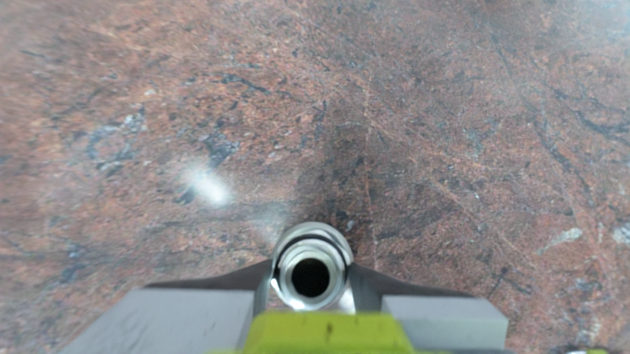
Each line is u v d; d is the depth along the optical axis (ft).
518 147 0.709
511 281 0.638
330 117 0.702
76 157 0.650
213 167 0.660
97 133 0.664
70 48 0.707
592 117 0.737
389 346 0.175
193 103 0.692
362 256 0.634
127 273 0.603
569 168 0.703
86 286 0.593
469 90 0.737
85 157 0.651
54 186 0.634
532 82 0.751
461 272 0.637
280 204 0.650
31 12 0.723
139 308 0.245
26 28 0.713
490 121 0.720
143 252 0.613
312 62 0.732
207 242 0.624
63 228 0.616
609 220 0.680
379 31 0.762
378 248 0.639
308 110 0.703
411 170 0.682
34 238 0.608
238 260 0.619
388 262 0.634
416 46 0.757
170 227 0.627
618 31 0.800
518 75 0.753
